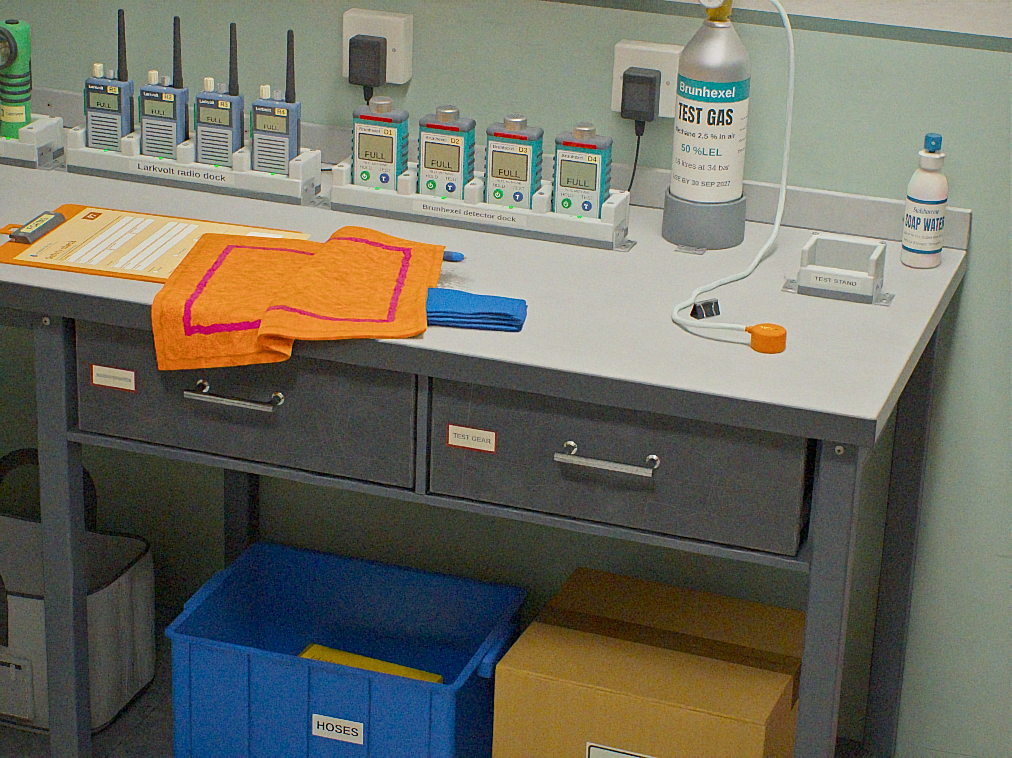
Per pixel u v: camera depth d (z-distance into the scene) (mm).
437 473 2712
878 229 3024
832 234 3038
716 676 2917
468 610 3236
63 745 3027
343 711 3014
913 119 2978
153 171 3123
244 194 3091
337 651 3277
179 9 3259
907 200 2910
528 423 2652
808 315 2758
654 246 2970
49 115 3364
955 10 2914
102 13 3299
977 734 3239
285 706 3039
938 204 2893
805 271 2811
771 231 3041
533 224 2970
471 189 2984
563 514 2678
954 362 3069
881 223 3020
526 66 3122
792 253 2963
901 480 3085
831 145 3024
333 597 3296
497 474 2687
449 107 2991
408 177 3010
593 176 2942
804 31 2985
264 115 3061
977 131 2957
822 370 2599
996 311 3027
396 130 3008
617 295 2799
